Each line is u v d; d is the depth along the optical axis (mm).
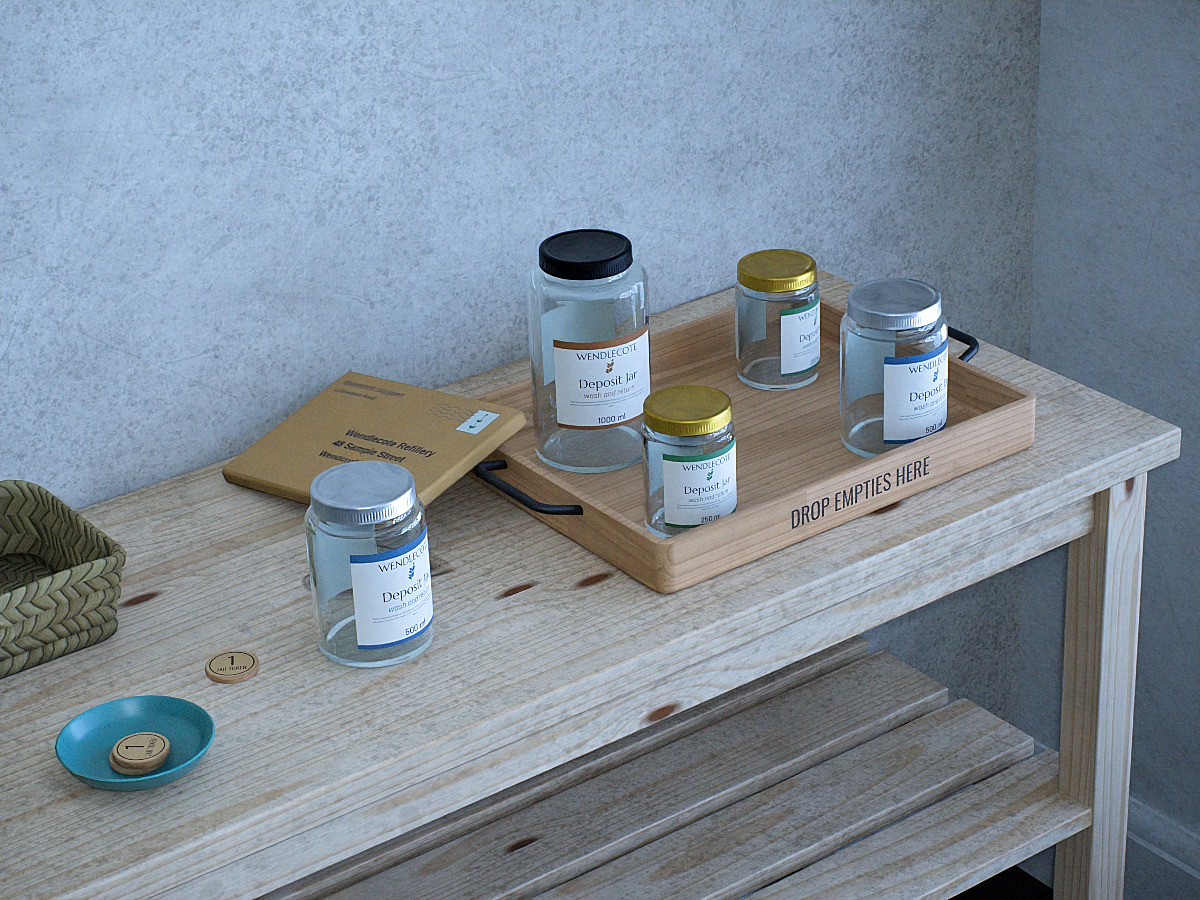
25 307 2038
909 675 2513
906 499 2079
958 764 2377
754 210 2454
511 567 2008
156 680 1883
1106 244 2613
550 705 1851
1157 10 2467
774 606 1952
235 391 2179
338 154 2161
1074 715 2289
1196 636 2675
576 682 1860
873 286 2118
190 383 2150
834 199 2511
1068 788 2325
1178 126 2489
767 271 2215
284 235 2156
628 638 1908
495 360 2332
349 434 2130
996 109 2600
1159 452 2164
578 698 1865
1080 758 2300
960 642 2845
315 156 2148
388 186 2201
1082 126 2592
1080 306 2669
